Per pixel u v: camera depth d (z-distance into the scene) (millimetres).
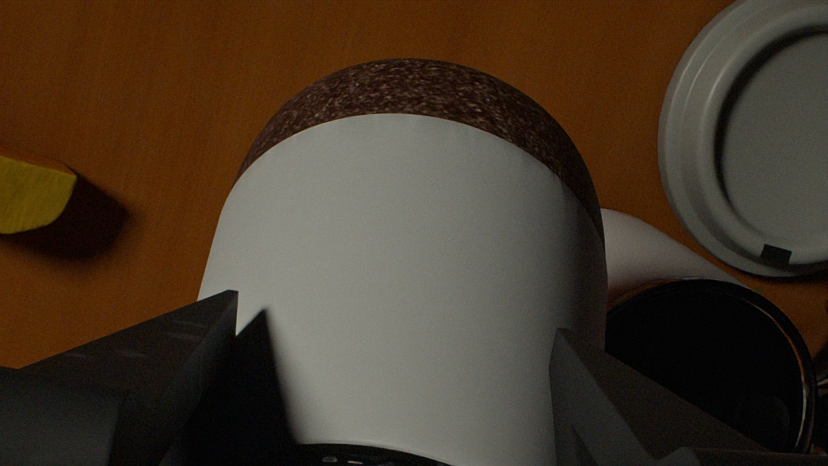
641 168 454
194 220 425
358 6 418
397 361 227
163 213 423
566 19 434
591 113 445
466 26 427
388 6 420
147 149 416
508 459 225
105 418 164
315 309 235
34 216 397
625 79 444
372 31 421
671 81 447
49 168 394
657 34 442
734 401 374
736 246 456
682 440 198
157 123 414
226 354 232
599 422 213
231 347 235
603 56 440
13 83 402
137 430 175
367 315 233
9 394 164
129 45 406
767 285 478
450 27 426
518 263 250
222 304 226
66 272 421
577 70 439
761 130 448
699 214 455
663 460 185
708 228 457
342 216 248
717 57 438
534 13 431
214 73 414
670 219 462
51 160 408
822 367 454
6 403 164
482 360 233
